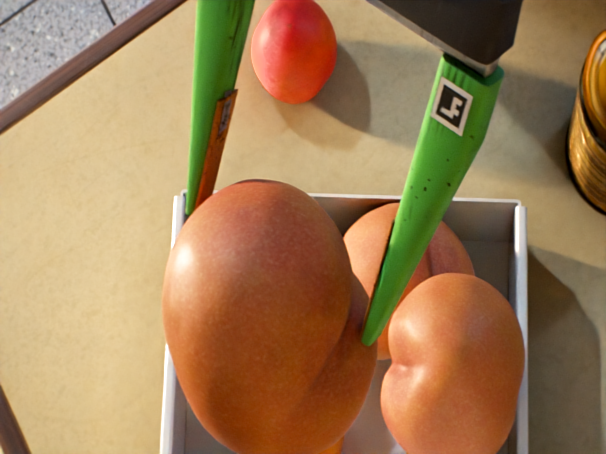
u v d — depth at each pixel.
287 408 0.614
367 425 1.037
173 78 1.108
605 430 1.033
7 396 1.053
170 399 0.982
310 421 0.624
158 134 1.097
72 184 1.090
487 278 1.061
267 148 1.092
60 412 1.048
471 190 1.079
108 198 1.086
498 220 1.036
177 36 1.116
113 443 1.042
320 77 1.071
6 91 1.932
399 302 0.971
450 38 0.566
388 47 1.109
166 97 1.104
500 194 1.077
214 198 0.632
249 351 0.604
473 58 0.566
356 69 1.105
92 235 1.080
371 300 0.619
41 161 1.095
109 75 1.110
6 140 1.100
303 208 0.620
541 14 1.111
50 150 1.097
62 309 1.067
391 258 0.608
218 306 0.606
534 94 1.096
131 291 1.069
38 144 1.099
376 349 0.640
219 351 0.608
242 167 1.089
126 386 1.051
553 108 1.092
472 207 1.020
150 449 1.040
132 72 1.110
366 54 1.108
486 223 1.041
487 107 0.577
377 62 1.106
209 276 0.610
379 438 1.035
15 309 1.068
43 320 1.065
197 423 1.042
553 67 1.100
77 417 1.047
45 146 1.098
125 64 1.112
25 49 1.946
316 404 0.622
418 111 1.095
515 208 1.018
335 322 0.612
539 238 1.068
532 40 1.106
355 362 0.628
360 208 1.029
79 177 1.091
